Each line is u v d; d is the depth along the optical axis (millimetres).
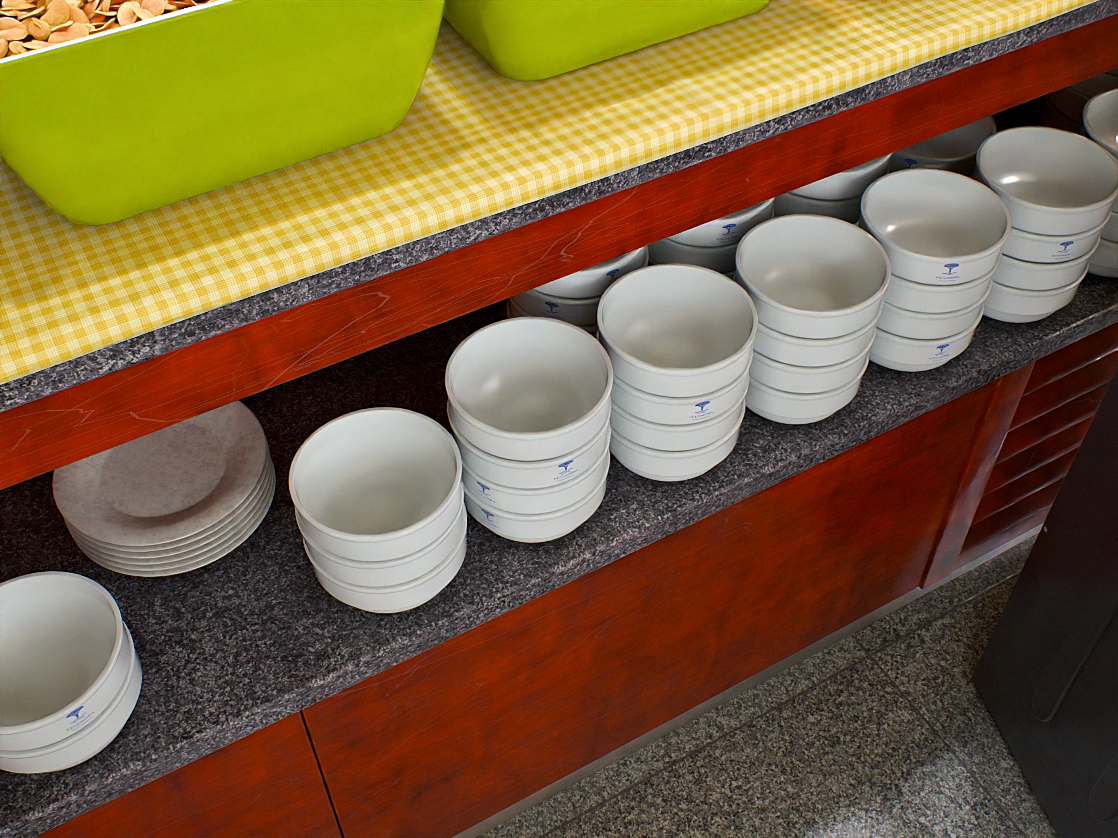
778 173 856
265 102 640
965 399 1252
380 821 1204
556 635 1139
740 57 776
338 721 1043
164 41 581
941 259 1028
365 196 678
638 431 1003
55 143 591
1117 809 1202
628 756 1417
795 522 1239
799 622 1414
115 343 611
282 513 1047
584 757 1354
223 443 1036
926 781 1393
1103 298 1228
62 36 613
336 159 704
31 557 1017
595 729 1321
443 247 700
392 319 758
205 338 656
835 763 1409
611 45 758
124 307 613
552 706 1231
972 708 1456
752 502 1164
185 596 988
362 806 1165
